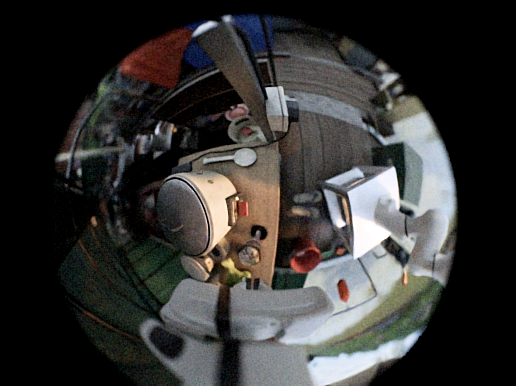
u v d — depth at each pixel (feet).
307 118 2.053
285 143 2.559
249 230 1.596
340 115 1.573
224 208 1.033
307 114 1.987
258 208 1.463
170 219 0.896
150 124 1.488
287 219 3.278
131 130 3.077
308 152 2.489
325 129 2.033
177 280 3.232
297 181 2.859
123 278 1.473
